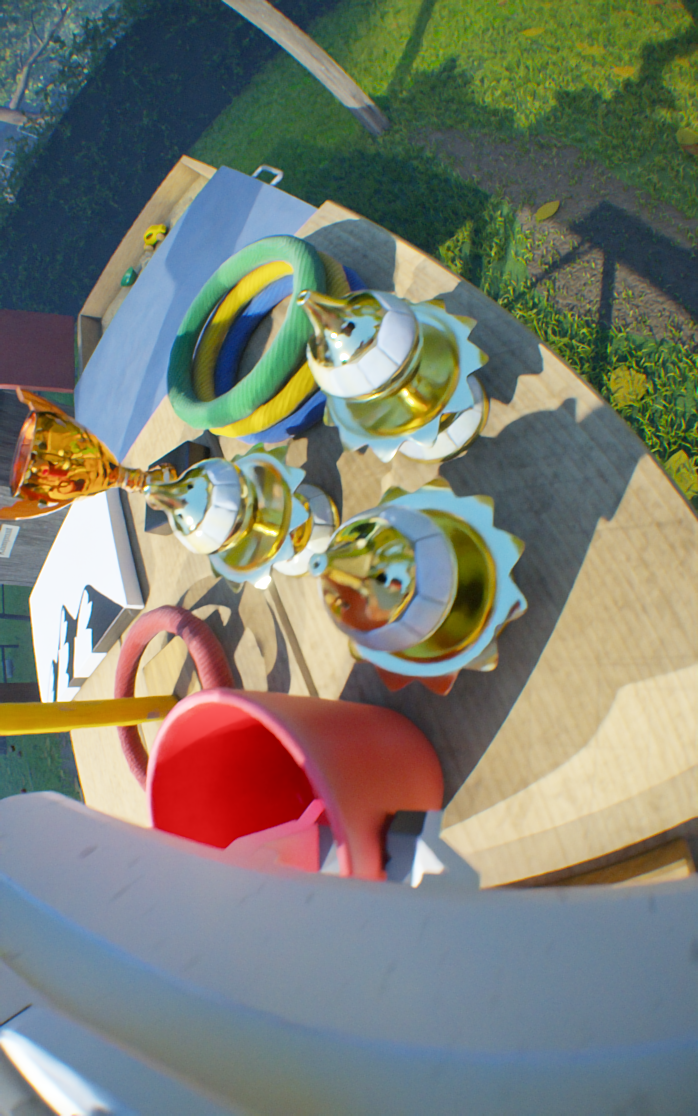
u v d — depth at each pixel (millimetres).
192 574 317
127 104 1925
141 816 350
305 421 233
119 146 2329
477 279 877
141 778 274
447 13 749
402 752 143
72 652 440
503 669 157
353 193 1200
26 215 2569
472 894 60
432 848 88
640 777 110
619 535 127
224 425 235
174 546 339
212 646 241
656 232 514
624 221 566
